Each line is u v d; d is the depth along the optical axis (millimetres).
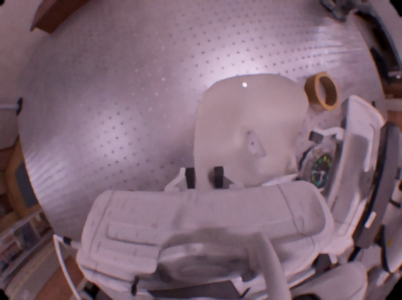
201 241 96
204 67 341
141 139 364
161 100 352
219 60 338
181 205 122
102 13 314
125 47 334
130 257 82
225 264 81
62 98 352
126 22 323
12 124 825
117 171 376
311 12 297
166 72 343
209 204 121
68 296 294
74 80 345
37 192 400
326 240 66
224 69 340
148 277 82
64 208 400
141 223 108
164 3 314
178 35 330
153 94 350
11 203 1238
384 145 72
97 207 120
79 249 92
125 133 368
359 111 123
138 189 380
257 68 340
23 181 1223
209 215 112
